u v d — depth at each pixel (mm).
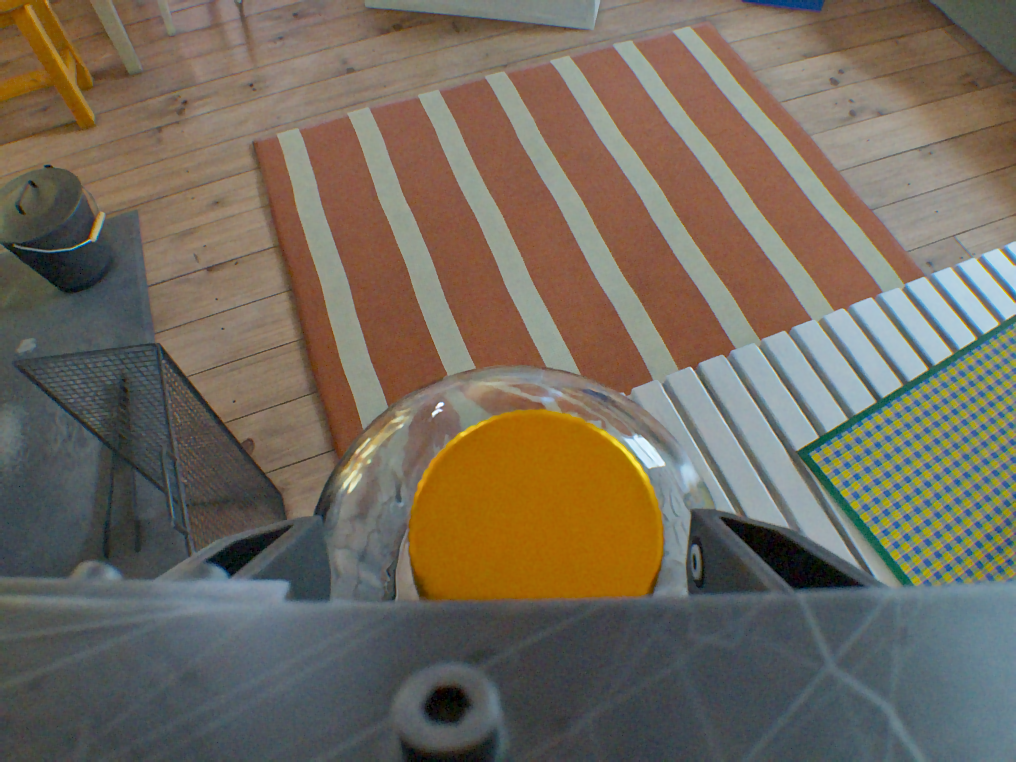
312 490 1446
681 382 655
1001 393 640
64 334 1645
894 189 1836
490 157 1904
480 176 1869
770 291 1667
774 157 1890
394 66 2118
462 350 1601
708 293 1667
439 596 77
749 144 1916
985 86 2053
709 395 662
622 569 79
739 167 1873
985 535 573
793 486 603
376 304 1668
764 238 1749
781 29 2189
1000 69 2097
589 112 1989
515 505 81
